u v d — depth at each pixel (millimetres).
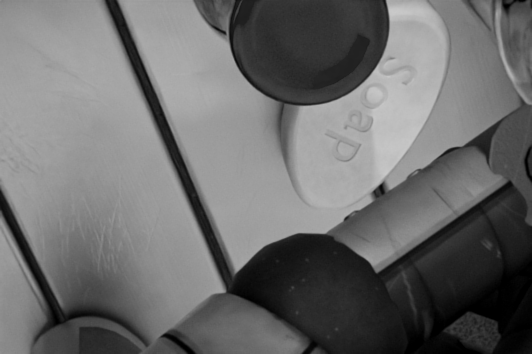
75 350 497
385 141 483
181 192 508
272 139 503
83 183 499
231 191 510
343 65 345
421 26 457
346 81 346
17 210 499
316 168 479
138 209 507
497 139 148
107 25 473
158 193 506
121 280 520
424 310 140
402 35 460
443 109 510
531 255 149
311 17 337
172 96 489
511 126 149
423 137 514
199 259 521
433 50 464
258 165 507
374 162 485
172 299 527
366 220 142
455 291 142
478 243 143
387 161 486
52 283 516
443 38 461
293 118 475
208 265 523
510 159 148
